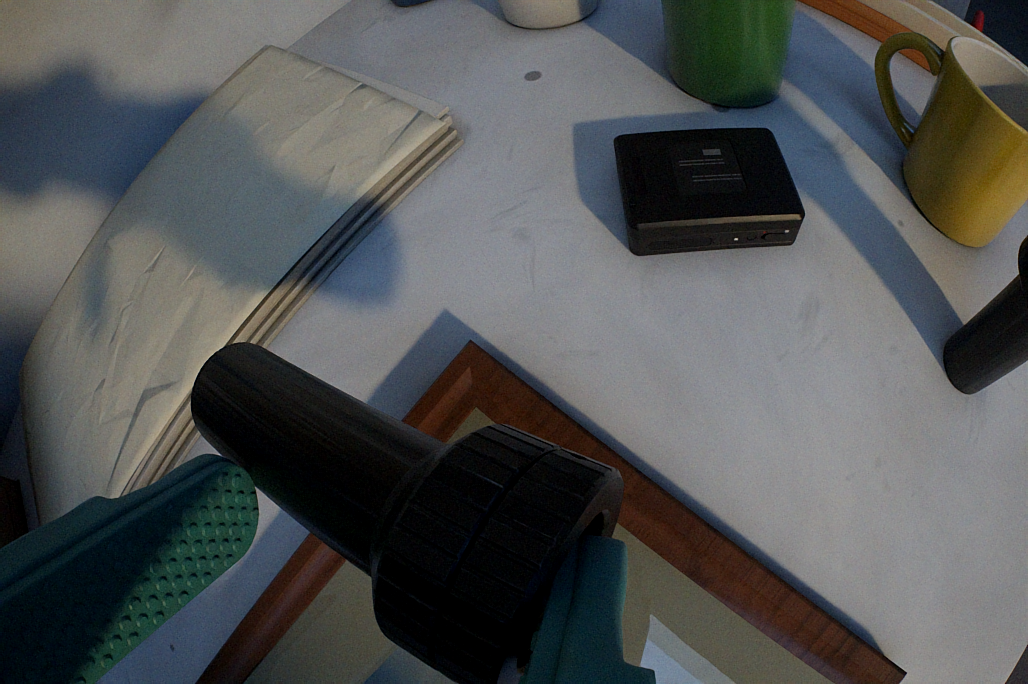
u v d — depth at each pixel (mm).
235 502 94
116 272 300
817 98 239
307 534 218
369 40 362
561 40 300
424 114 257
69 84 250
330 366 246
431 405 205
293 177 267
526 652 84
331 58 367
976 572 136
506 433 85
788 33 195
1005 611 122
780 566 168
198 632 211
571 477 75
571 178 252
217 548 87
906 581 148
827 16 266
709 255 220
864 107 230
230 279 250
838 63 246
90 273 318
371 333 247
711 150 212
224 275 253
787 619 145
